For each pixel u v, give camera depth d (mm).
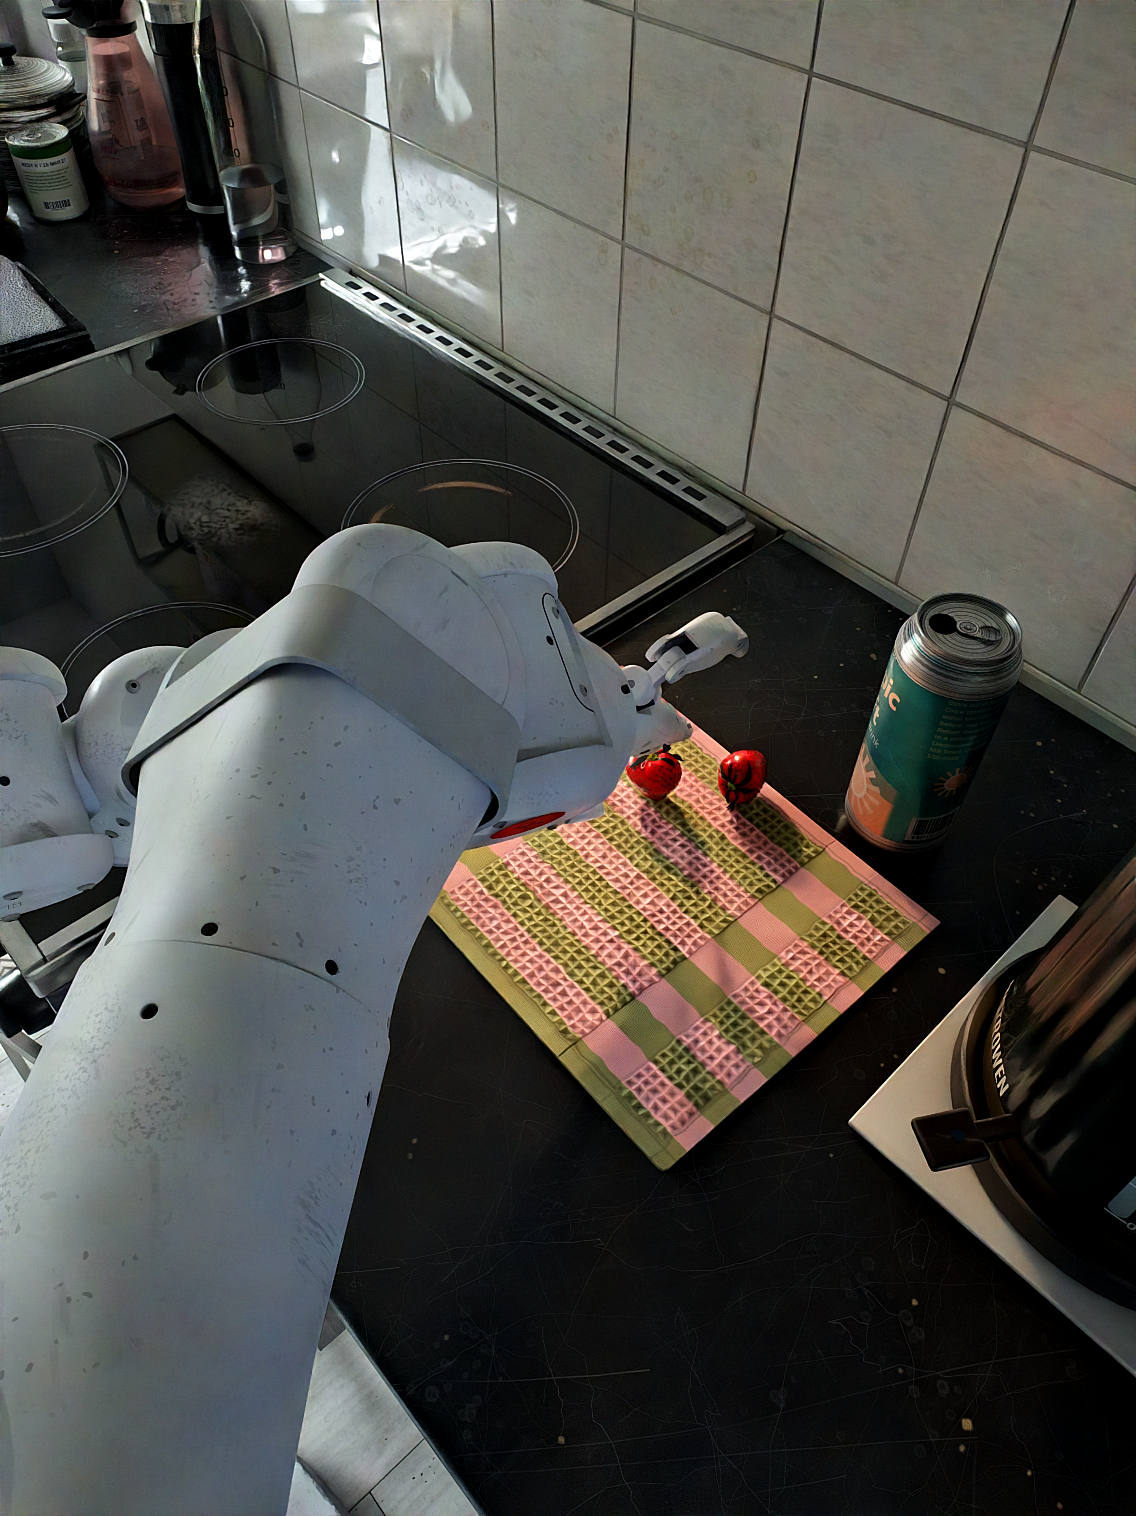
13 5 1498
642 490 910
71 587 818
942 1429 478
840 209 713
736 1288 515
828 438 816
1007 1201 522
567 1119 568
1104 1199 479
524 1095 576
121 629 788
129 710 441
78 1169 217
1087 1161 482
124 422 966
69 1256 206
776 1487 463
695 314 853
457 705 314
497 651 339
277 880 265
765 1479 465
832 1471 467
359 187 1104
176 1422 193
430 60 933
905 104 648
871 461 797
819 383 796
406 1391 486
